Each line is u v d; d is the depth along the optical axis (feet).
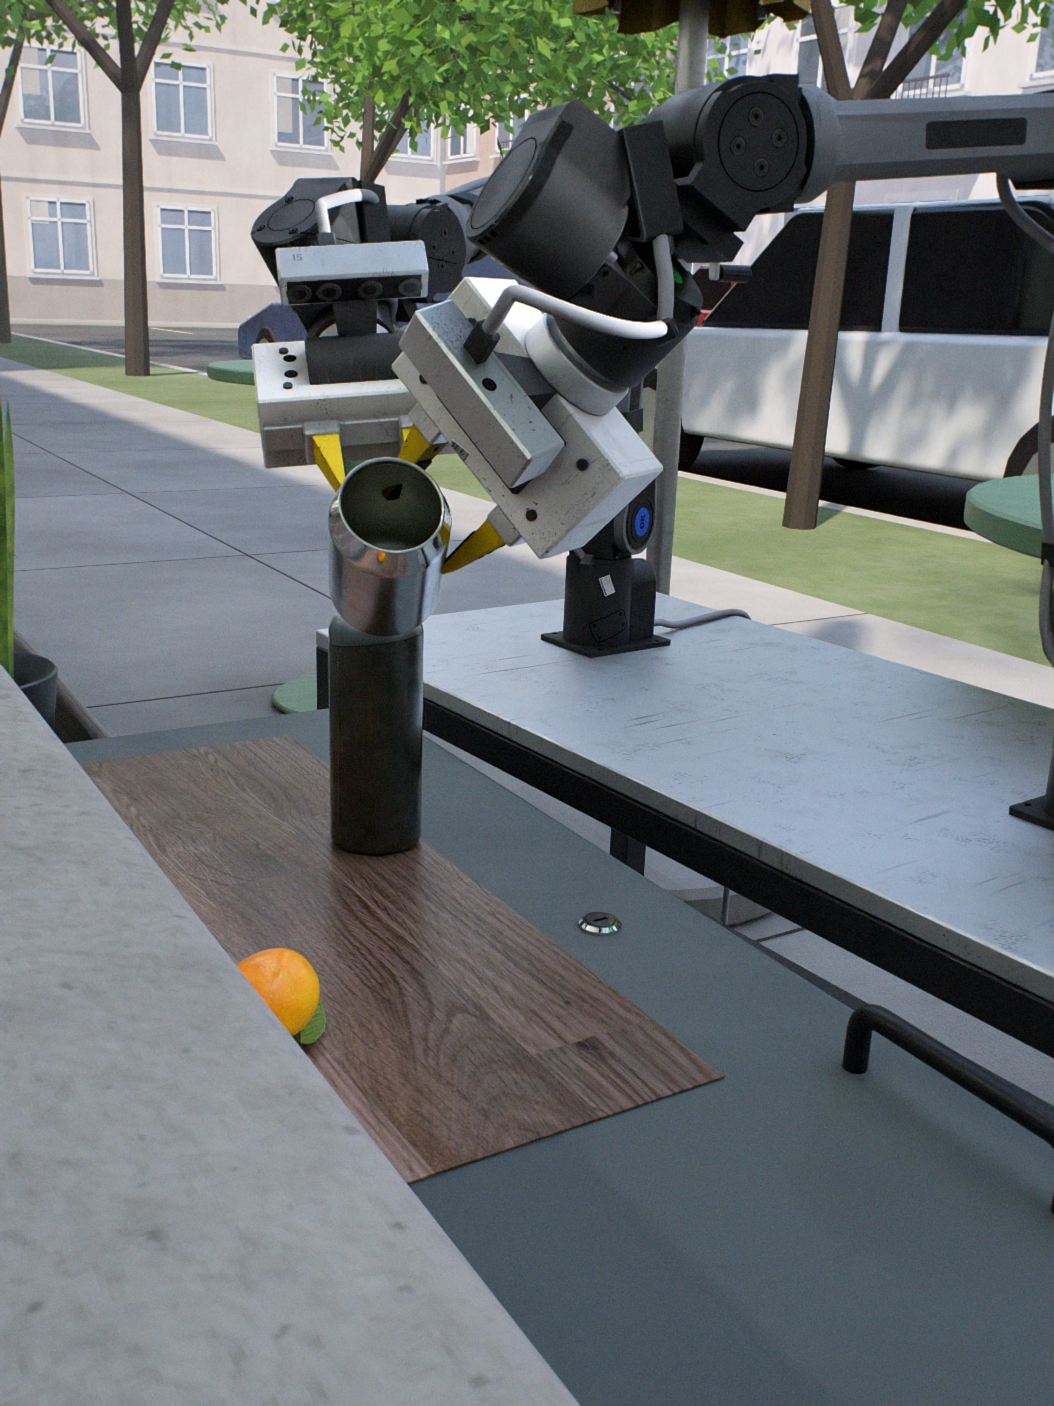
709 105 1.983
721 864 2.830
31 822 0.500
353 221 2.827
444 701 3.651
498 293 2.243
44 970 0.393
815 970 5.999
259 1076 0.345
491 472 2.259
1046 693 10.522
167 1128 0.322
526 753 3.371
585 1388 1.454
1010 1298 1.610
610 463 2.148
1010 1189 1.810
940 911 2.410
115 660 10.487
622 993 2.284
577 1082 2.012
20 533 15.538
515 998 2.245
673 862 6.529
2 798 0.522
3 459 4.170
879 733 3.406
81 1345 0.256
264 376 2.684
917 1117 1.964
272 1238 0.286
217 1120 0.326
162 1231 0.287
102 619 11.739
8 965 0.395
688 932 2.514
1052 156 2.261
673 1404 1.437
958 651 11.722
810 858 2.620
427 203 3.119
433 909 2.558
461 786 3.215
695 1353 1.508
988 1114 1.978
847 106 2.106
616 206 2.003
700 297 2.139
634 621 4.162
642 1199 1.763
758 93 1.995
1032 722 3.545
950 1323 1.567
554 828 2.982
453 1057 2.065
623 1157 1.848
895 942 2.468
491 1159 1.833
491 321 1.944
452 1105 1.943
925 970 2.420
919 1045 1.939
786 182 2.053
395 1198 0.302
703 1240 1.690
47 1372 0.249
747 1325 1.552
